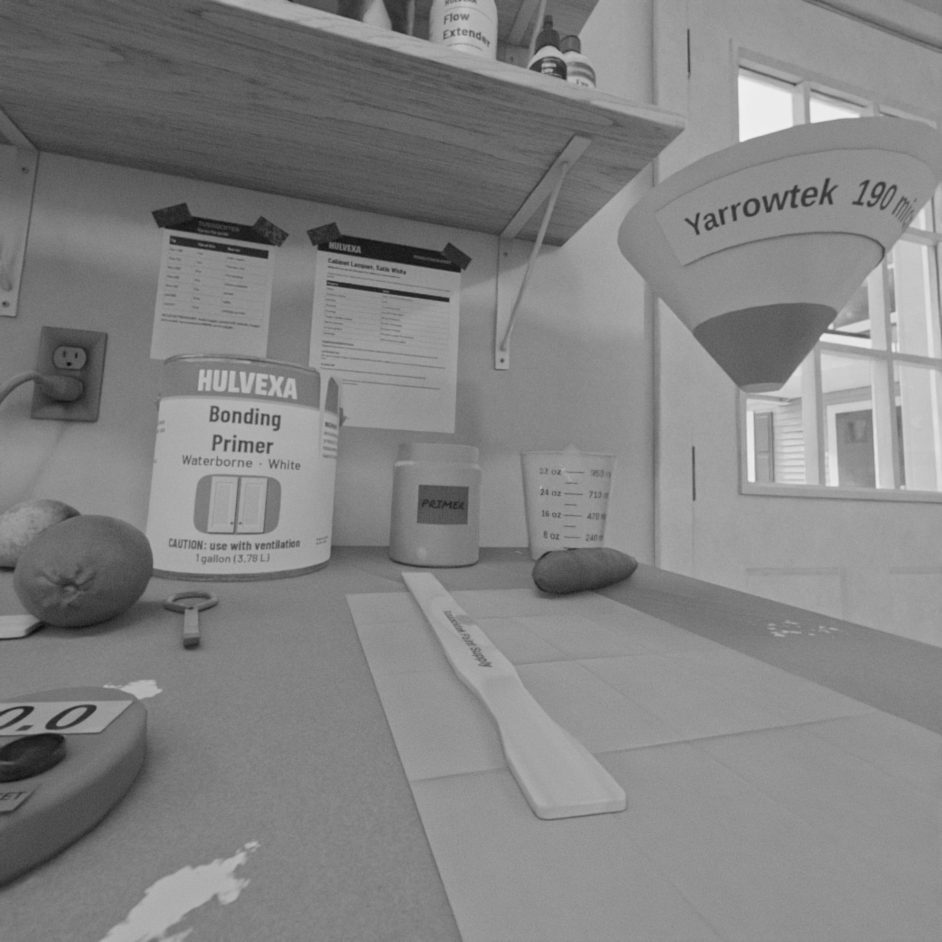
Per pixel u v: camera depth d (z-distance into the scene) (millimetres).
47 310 566
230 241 626
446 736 163
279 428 400
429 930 93
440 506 474
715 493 792
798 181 198
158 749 149
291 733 162
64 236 577
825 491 846
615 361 764
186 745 152
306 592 353
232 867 106
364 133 523
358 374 654
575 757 147
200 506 377
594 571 382
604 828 122
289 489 404
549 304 742
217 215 625
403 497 488
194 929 91
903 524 897
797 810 133
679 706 193
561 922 96
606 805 128
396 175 593
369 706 183
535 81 454
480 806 129
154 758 144
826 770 153
